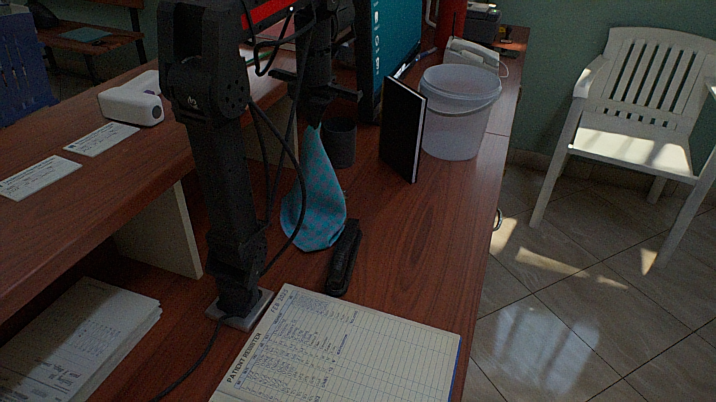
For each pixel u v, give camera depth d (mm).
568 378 1481
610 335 1626
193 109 518
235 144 560
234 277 682
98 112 736
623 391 1451
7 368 600
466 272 820
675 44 1912
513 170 2495
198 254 764
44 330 650
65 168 600
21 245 483
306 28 600
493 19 1820
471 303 762
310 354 659
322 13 686
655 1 1914
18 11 2654
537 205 2038
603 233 2086
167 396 611
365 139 1201
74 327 655
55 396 572
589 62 2132
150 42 2960
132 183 581
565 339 1605
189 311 727
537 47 2173
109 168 607
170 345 675
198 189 993
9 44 1787
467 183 1051
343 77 1542
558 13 2063
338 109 1341
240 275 686
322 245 844
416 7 1319
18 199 543
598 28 2042
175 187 666
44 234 498
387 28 1088
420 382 630
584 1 2002
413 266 827
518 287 1796
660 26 1957
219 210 608
